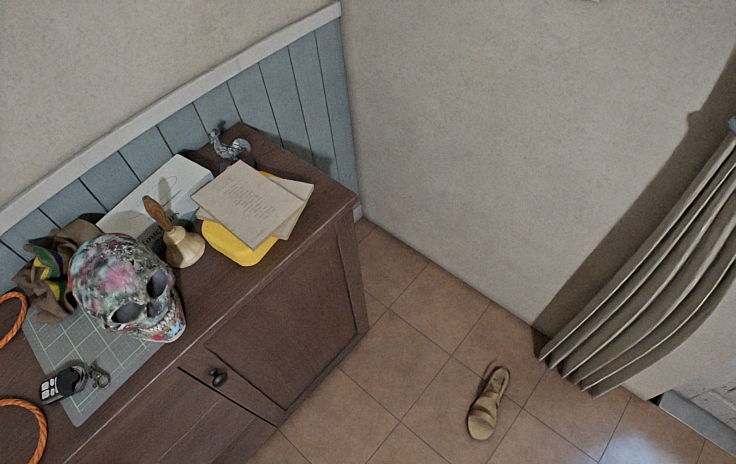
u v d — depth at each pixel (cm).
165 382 62.4
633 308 84.6
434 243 149.2
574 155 81.9
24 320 65.6
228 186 72.6
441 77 93.9
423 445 118.6
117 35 64.6
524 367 130.3
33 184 65.6
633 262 77.1
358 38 104.2
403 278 155.8
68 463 51.1
